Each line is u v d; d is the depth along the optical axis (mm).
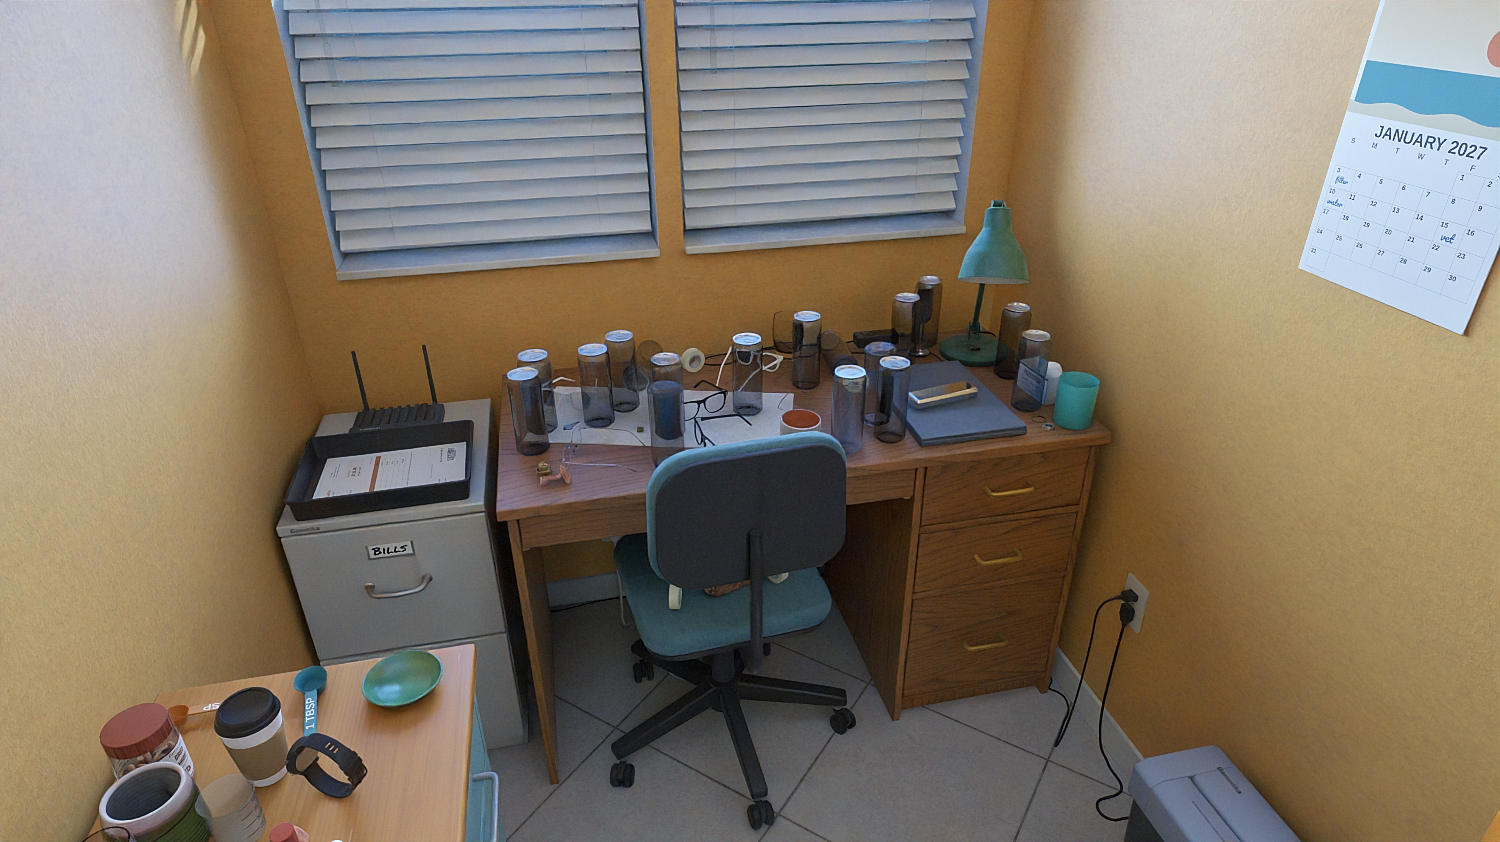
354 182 1928
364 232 1997
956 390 1920
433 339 2091
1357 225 1274
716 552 1568
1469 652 1187
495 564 1838
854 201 2218
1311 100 1331
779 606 1796
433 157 1940
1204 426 1634
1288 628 1491
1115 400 1892
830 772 2008
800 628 1796
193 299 1462
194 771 1024
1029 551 1973
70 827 980
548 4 1842
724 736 2101
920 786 1973
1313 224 1347
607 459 1765
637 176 2074
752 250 2163
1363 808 1385
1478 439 1143
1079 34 1874
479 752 1238
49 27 1124
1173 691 1811
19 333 988
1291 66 1360
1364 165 1254
